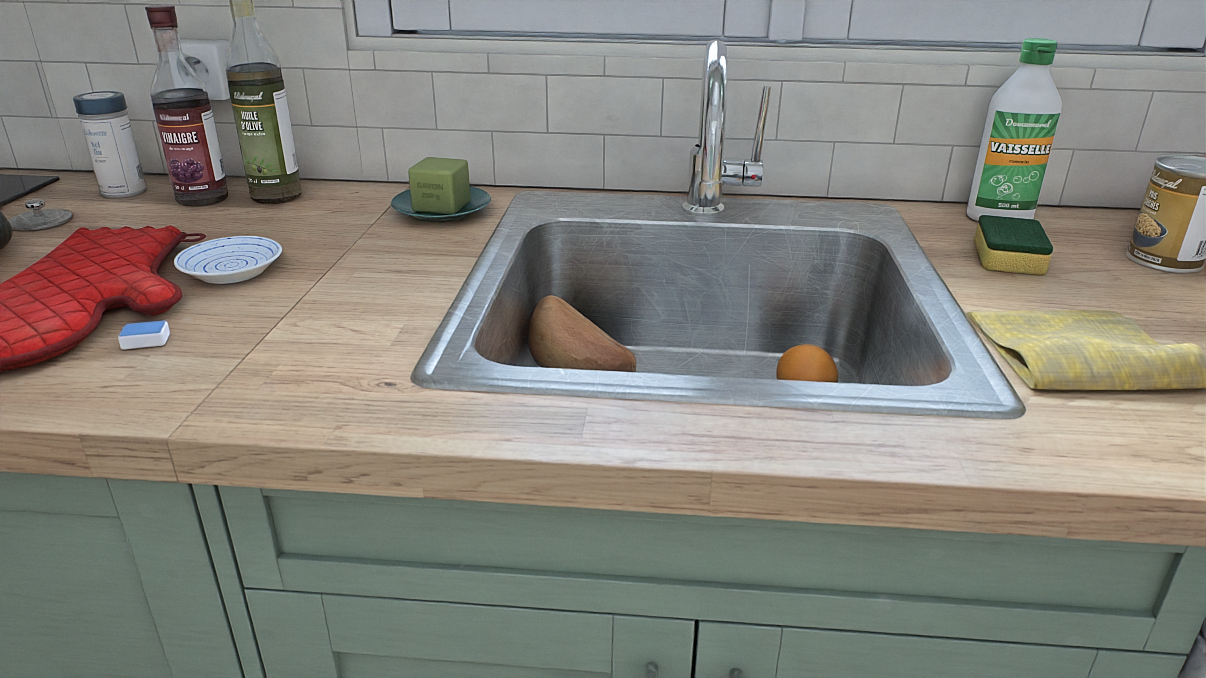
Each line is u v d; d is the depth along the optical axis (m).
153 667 0.812
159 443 0.621
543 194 1.120
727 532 0.676
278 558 0.722
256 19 1.081
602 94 1.089
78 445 0.629
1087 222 1.053
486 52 1.087
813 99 1.069
